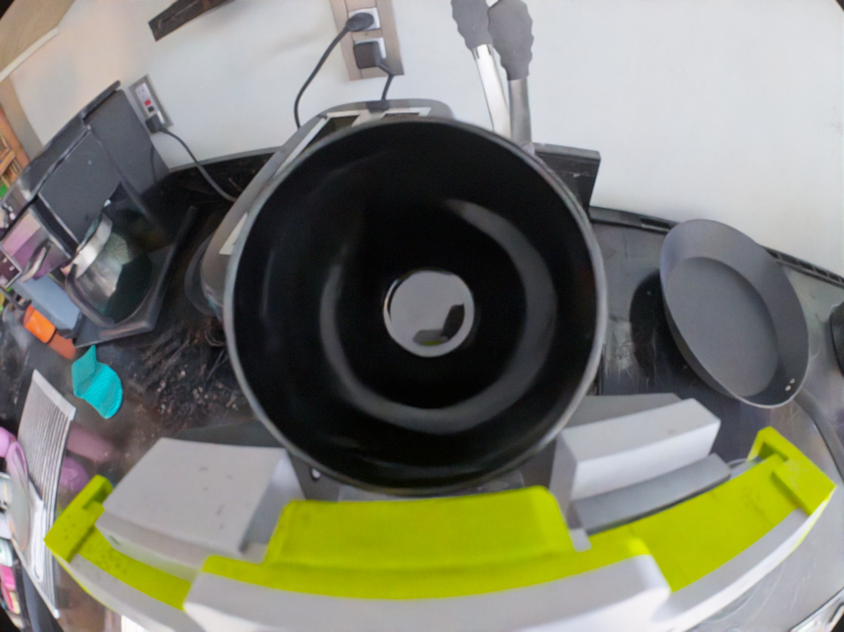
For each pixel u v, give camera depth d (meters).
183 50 0.302
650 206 0.406
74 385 0.367
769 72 0.165
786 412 0.239
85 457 0.315
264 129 0.431
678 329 0.275
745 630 0.111
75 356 0.425
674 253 0.354
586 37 0.248
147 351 0.405
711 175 0.324
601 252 0.393
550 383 0.071
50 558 0.193
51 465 0.298
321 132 0.278
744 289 0.330
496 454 0.065
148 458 0.057
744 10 0.124
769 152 0.248
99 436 0.334
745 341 0.295
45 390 0.382
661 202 0.394
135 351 0.408
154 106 0.384
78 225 0.262
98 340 0.419
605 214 0.419
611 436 0.059
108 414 0.348
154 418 0.346
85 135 0.249
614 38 0.237
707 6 0.150
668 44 0.215
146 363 0.394
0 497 0.201
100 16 0.195
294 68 0.341
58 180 0.216
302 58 0.328
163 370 0.384
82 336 0.432
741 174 0.299
